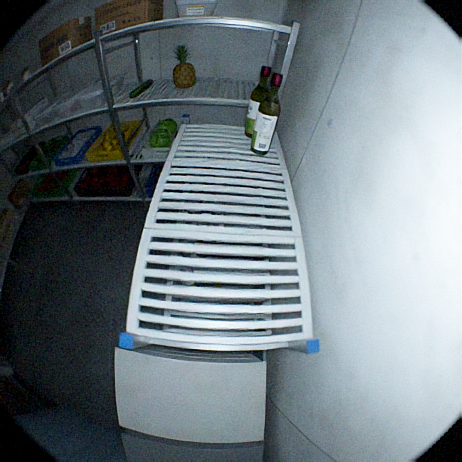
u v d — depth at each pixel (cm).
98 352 87.6
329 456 12.1
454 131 7.4
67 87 70.5
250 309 39.0
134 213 149.2
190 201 79.7
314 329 39.1
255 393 50.5
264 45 71.8
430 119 10.7
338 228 35.4
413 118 13.6
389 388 12.2
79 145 98.2
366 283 25.0
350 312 27.7
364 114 24.1
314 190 46.8
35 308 86.0
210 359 62.9
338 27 20.8
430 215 13.5
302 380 37.5
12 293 80.9
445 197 10.9
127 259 128.2
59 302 97.5
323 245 41.1
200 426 40.2
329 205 39.3
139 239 137.9
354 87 24.7
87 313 100.5
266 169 62.1
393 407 9.3
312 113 45.0
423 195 14.5
